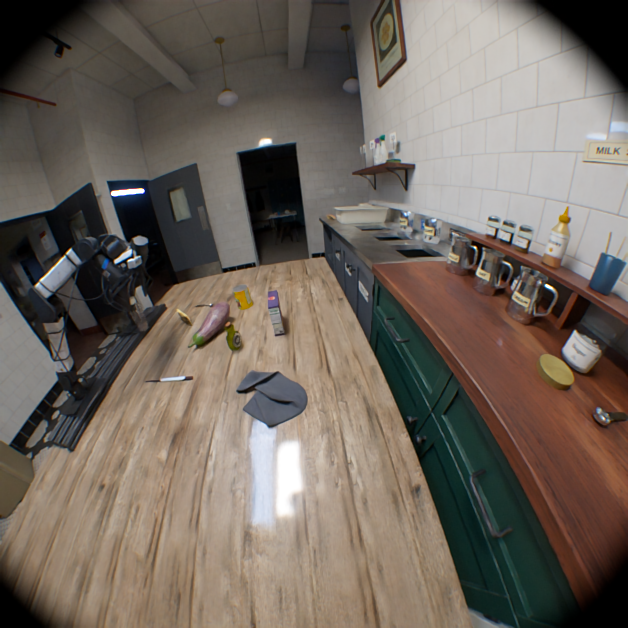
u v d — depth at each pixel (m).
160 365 0.714
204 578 0.197
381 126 1.182
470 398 0.283
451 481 0.326
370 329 0.911
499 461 0.207
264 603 0.170
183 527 0.276
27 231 1.354
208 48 1.103
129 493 0.316
